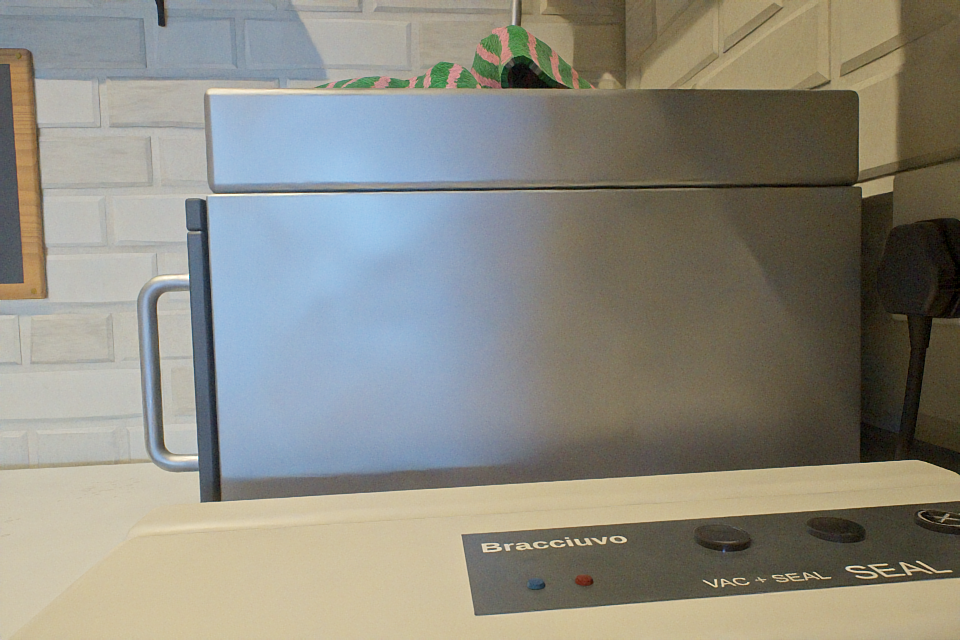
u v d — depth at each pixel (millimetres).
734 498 286
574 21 894
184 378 864
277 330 345
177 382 864
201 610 192
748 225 368
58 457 856
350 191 349
